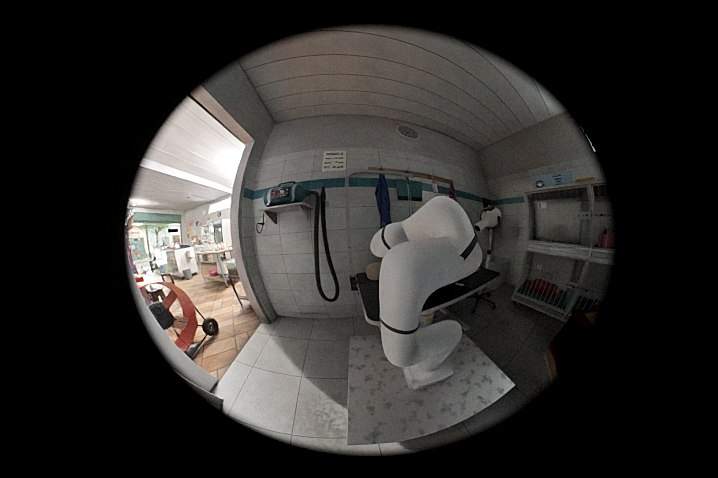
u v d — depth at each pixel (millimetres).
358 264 1056
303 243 952
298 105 523
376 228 1051
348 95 525
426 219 197
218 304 699
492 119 451
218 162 941
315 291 1009
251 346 405
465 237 146
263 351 412
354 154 939
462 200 1212
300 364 412
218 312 575
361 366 236
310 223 947
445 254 126
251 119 344
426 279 114
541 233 599
